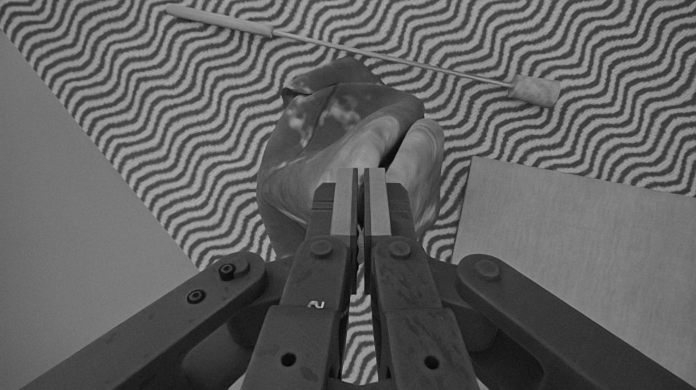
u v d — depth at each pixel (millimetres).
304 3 307
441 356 58
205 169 312
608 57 300
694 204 296
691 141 299
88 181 316
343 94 277
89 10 313
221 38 310
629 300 299
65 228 317
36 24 314
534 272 301
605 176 302
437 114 305
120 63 313
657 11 299
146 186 314
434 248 307
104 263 317
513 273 79
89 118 314
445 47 304
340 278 79
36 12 314
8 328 320
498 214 301
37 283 319
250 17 309
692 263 297
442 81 305
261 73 309
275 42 308
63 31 314
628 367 61
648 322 299
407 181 156
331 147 202
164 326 69
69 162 316
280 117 299
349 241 93
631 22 299
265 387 54
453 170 305
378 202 104
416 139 173
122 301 317
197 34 310
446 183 306
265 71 309
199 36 310
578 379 62
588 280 299
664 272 297
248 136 310
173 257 315
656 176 301
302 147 289
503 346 86
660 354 299
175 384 70
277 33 299
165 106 312
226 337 89
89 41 313
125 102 313
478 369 83
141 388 64
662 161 300
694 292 297
